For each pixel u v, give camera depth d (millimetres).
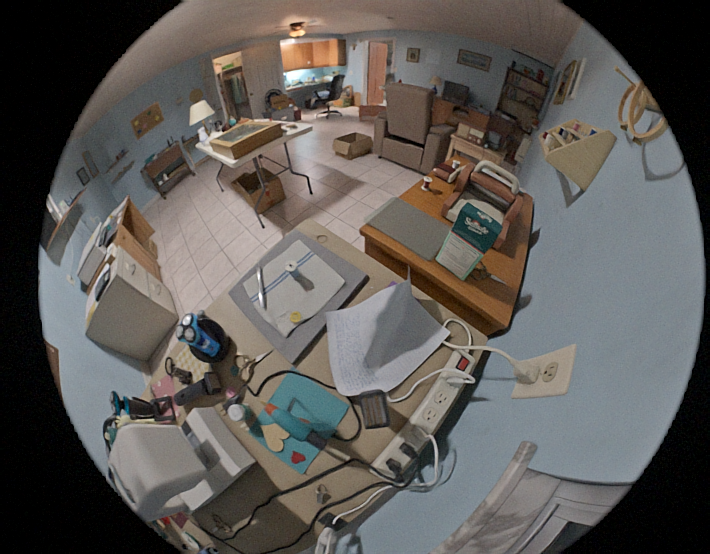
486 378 372
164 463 74
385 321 376
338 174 2064
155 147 1475
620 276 121
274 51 1868
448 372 359
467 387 427
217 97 1646
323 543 117
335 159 2270
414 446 281
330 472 266
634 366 53
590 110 213
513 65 1384
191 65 923
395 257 533
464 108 2505
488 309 423
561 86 554
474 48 1590
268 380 358
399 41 2145
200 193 1984
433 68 2405
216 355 354
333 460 281
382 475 204
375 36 2207
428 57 2232
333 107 4110
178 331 277
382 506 240
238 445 255
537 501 68
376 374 377
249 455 252
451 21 984
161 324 943
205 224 1648
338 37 2389
